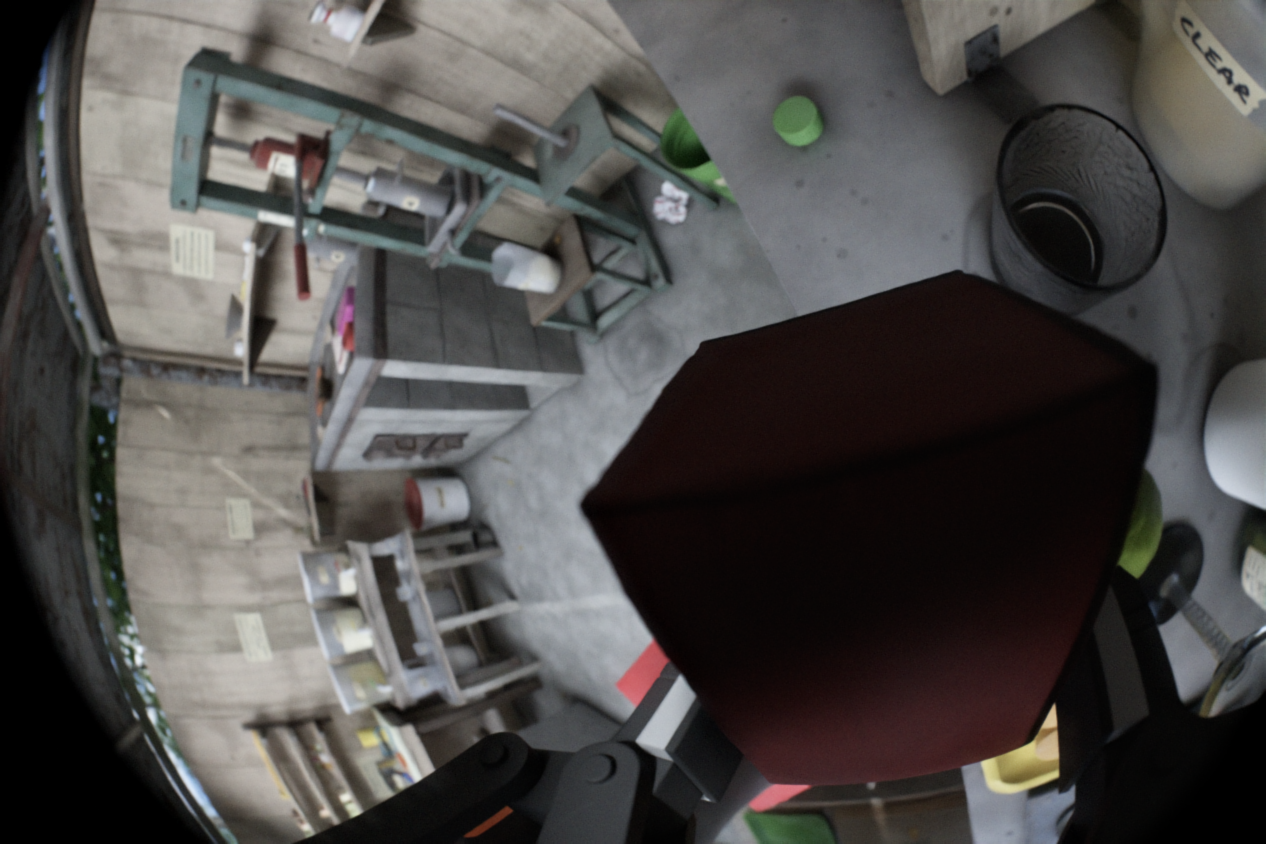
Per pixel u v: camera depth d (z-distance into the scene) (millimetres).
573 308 1788
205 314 1155
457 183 1033
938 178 225
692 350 1412
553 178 1108
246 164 820
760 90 308
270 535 1402
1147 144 131
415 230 1170
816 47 280
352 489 1941
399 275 1222
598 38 1074
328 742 960
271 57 613
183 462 1115
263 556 1309
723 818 232
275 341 1574
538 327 1638
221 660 778
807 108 265
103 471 2432
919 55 204
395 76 903
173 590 747
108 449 3186
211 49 363
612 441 1581
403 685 1307
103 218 446
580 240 1286
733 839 981
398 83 928
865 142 255
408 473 2289
